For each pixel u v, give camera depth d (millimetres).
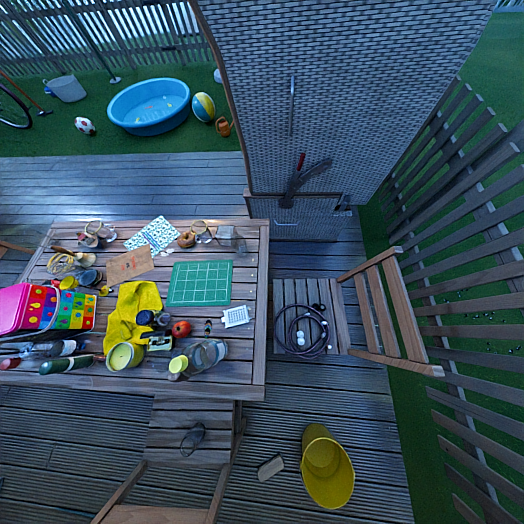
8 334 531
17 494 1095
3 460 1168
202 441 793
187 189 2033
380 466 1033
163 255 860
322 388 1209
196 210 1898
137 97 2804
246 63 558
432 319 1105
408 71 554
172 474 1083
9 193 2223
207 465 760
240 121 717
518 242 703
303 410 1159
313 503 993
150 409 1222
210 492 1039
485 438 795
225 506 1012
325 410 1151
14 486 1111
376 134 733
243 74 583
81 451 1157
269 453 1088
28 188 2234
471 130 890
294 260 1587
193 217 1861
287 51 529
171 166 2207
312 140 772
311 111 670
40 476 1121
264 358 655
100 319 757
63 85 2849
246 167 923
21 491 1099
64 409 1256
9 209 2106
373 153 811
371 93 609
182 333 659
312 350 921
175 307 755
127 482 688
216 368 653
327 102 641
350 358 1257
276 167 912
